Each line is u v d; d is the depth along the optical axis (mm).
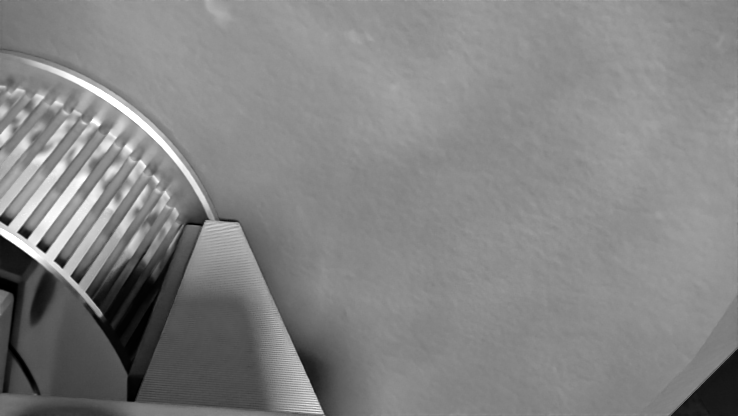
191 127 146
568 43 132
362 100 140
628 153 136
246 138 145
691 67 130
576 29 131
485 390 155
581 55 132
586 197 140
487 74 135
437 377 155
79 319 128
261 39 139
